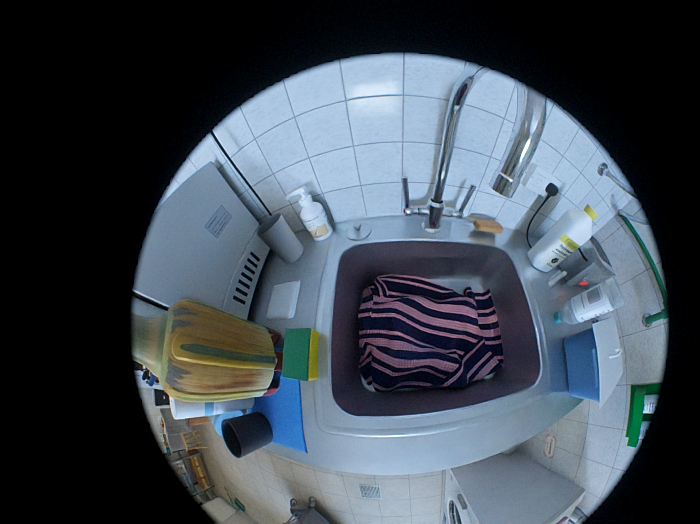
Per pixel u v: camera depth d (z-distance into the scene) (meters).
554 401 0.209
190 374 0.052
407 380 0.388
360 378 0.389
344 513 0.660
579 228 0.129
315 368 0.226
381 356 0.399
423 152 0.174
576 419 0.306
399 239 0.315
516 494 0.296
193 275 0.091
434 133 0.130
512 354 0.337
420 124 0.113
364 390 0.364
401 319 0.398
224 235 0.143
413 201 0.303
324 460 0.188
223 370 0.100
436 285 0.469
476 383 0.367
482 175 0.206
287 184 0.188
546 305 0.276
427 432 0.207
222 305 0.171
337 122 0.093
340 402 0.238
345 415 0.216
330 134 0.114
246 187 0.138
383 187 0.259
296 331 0.218
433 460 0.194
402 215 0.345
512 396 0.220
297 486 0.724
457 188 0.256
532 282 0.293
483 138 0.118
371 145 0.155
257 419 0.176
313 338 0.229
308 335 0.216
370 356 0.409
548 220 0.267
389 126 0.118
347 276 0.351
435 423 0.213
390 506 0.723
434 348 0.398
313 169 0.178
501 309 0.383
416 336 0.406
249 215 0.195
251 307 0.273
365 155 0.175
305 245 0.321
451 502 0.532
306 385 0.230
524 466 0.470
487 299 0.446
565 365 0.231
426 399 0.297
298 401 0.218
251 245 0.233
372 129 0.121
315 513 0.529
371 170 0.212
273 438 0.189
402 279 0.462
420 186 0.259
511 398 0.219
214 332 0.095
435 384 0.344
